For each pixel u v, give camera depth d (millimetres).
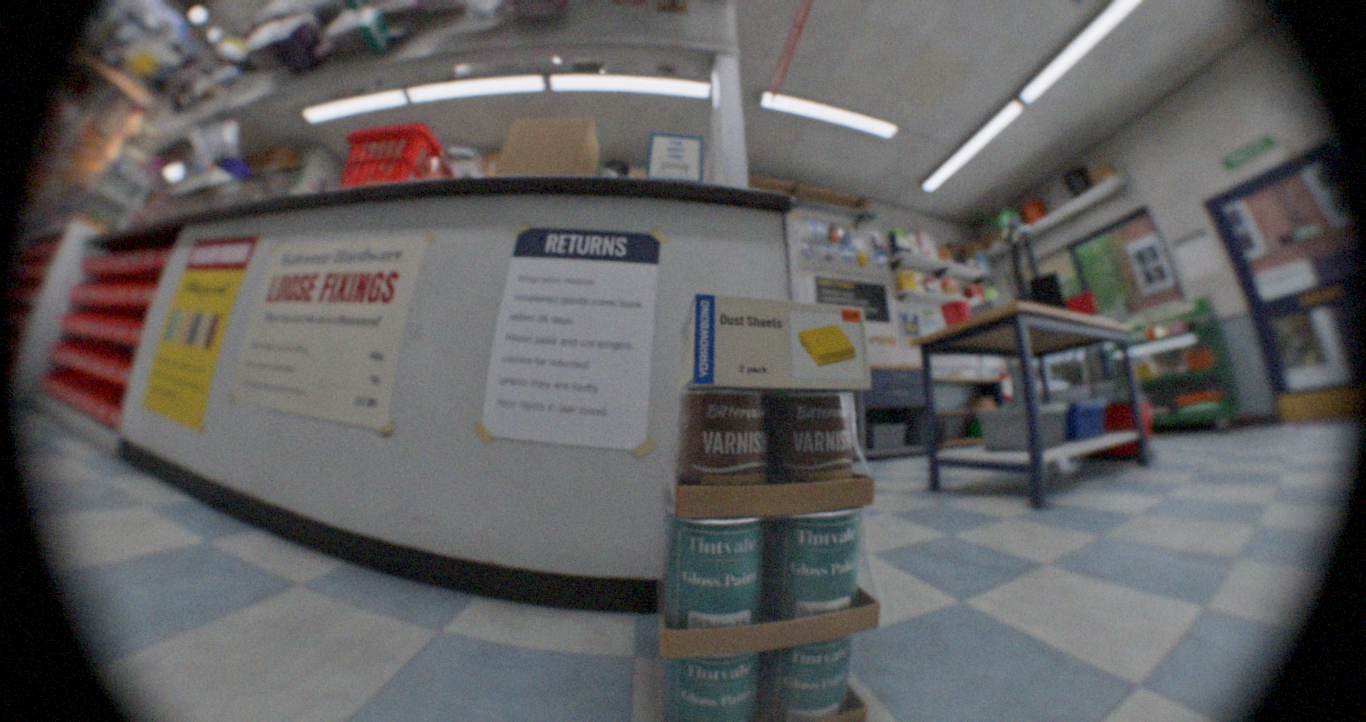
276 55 863
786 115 2807
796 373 305
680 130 3087
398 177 652
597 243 620
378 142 644
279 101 1033
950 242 3594
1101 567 358
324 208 577
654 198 661
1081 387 2457
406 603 368
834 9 1744
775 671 254
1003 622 324
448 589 442
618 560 481
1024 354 920
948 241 3606
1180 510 415
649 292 605
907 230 3850
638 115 2896
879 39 1899
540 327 566
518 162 692
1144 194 1713
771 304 320
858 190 3765
